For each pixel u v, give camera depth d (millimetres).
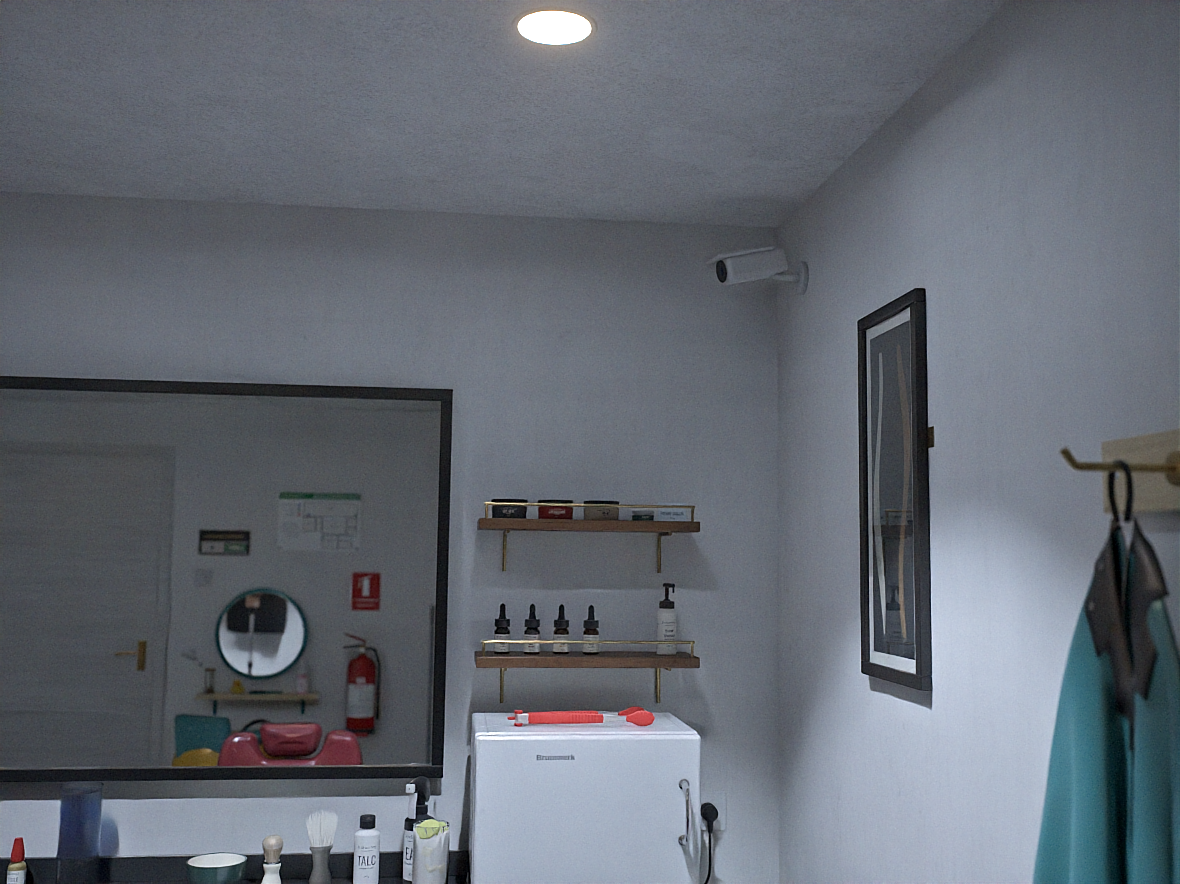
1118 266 1299
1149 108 1249
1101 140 1340
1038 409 1468
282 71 1842
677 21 1651
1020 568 1504
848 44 1718
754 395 2634
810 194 2430
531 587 2532
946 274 1752
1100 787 1132
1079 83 1391
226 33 1709
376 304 2553
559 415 2577
